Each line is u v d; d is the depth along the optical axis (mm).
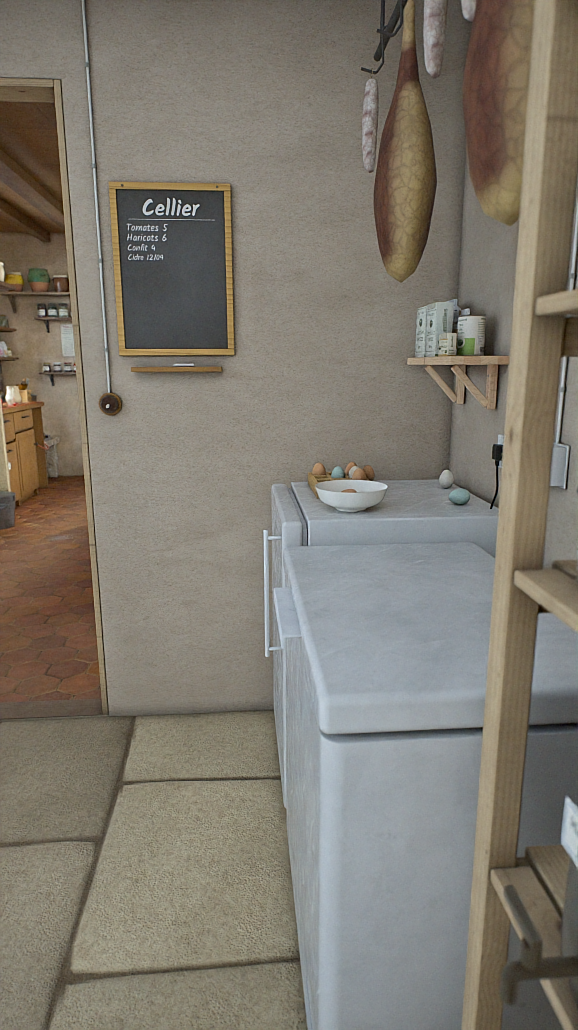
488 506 1733
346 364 2116
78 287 1999
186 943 1411
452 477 1976
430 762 868
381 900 913
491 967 829
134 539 2194
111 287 2007
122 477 2142
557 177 617
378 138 1970
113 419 2098
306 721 1071
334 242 2028
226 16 1865
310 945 1086
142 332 2033
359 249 2039
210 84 1901
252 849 1685
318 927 952
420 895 916
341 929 920
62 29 1841
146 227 1965
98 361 2054
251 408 2126
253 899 1526
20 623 3172
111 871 1612
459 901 924
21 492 5843
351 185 1993
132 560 2211
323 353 2102
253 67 1900
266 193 1981
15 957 1377
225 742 2162
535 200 623
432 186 1343
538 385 661
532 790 891
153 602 2251
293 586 1277
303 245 2022
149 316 2024
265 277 2035
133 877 1593
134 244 1973
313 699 914
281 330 2075
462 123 1978
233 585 2260
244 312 2054
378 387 2141
